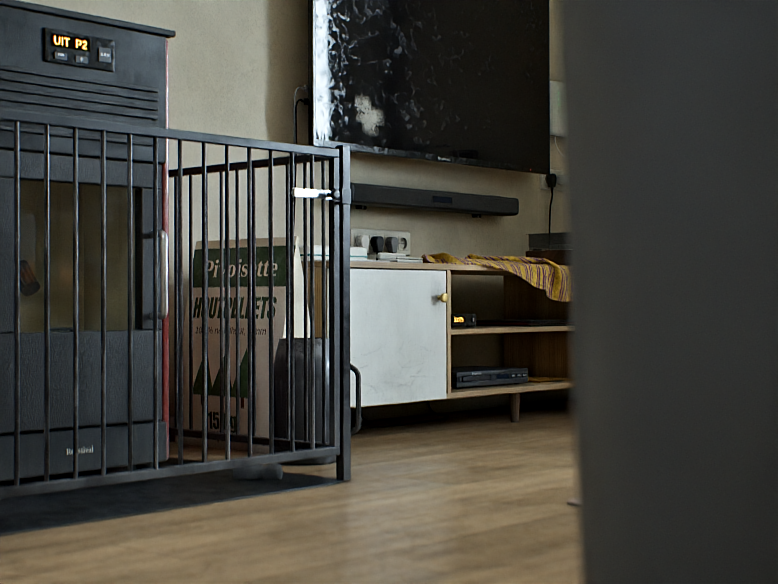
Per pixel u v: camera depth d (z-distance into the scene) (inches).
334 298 107.95
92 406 105.83
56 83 103.83
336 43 154.73
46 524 87.87
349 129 156.26
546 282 160.62
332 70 154.18
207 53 145.44
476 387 157.99
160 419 111.01
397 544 80.74
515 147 181.06
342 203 107.15
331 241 108.15
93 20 106.50
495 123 177.70
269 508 94.90
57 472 103.88
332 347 108.01
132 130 92.80
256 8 150.97
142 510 93.53
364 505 96.13
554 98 192.27
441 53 169.24
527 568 73.44
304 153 105.57
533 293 178.83
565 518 90.20
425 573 72.16
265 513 92.68
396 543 81.07
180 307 96.15
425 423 160.09
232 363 132.65
